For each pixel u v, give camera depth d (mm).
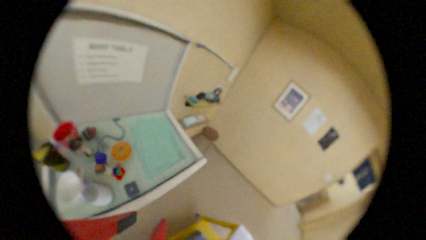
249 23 489
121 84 286
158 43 289
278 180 908
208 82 808
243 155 1269
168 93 567
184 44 381
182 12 231
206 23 346
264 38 735
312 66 475
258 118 1048
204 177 1059
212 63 653
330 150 416
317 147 550
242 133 1231
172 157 357
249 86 1046
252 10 373
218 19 355
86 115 185
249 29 553
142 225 295
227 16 359
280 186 879
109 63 183
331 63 293
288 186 791
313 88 532
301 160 694
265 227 563
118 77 254
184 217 541
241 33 552
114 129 276
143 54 278
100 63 150
